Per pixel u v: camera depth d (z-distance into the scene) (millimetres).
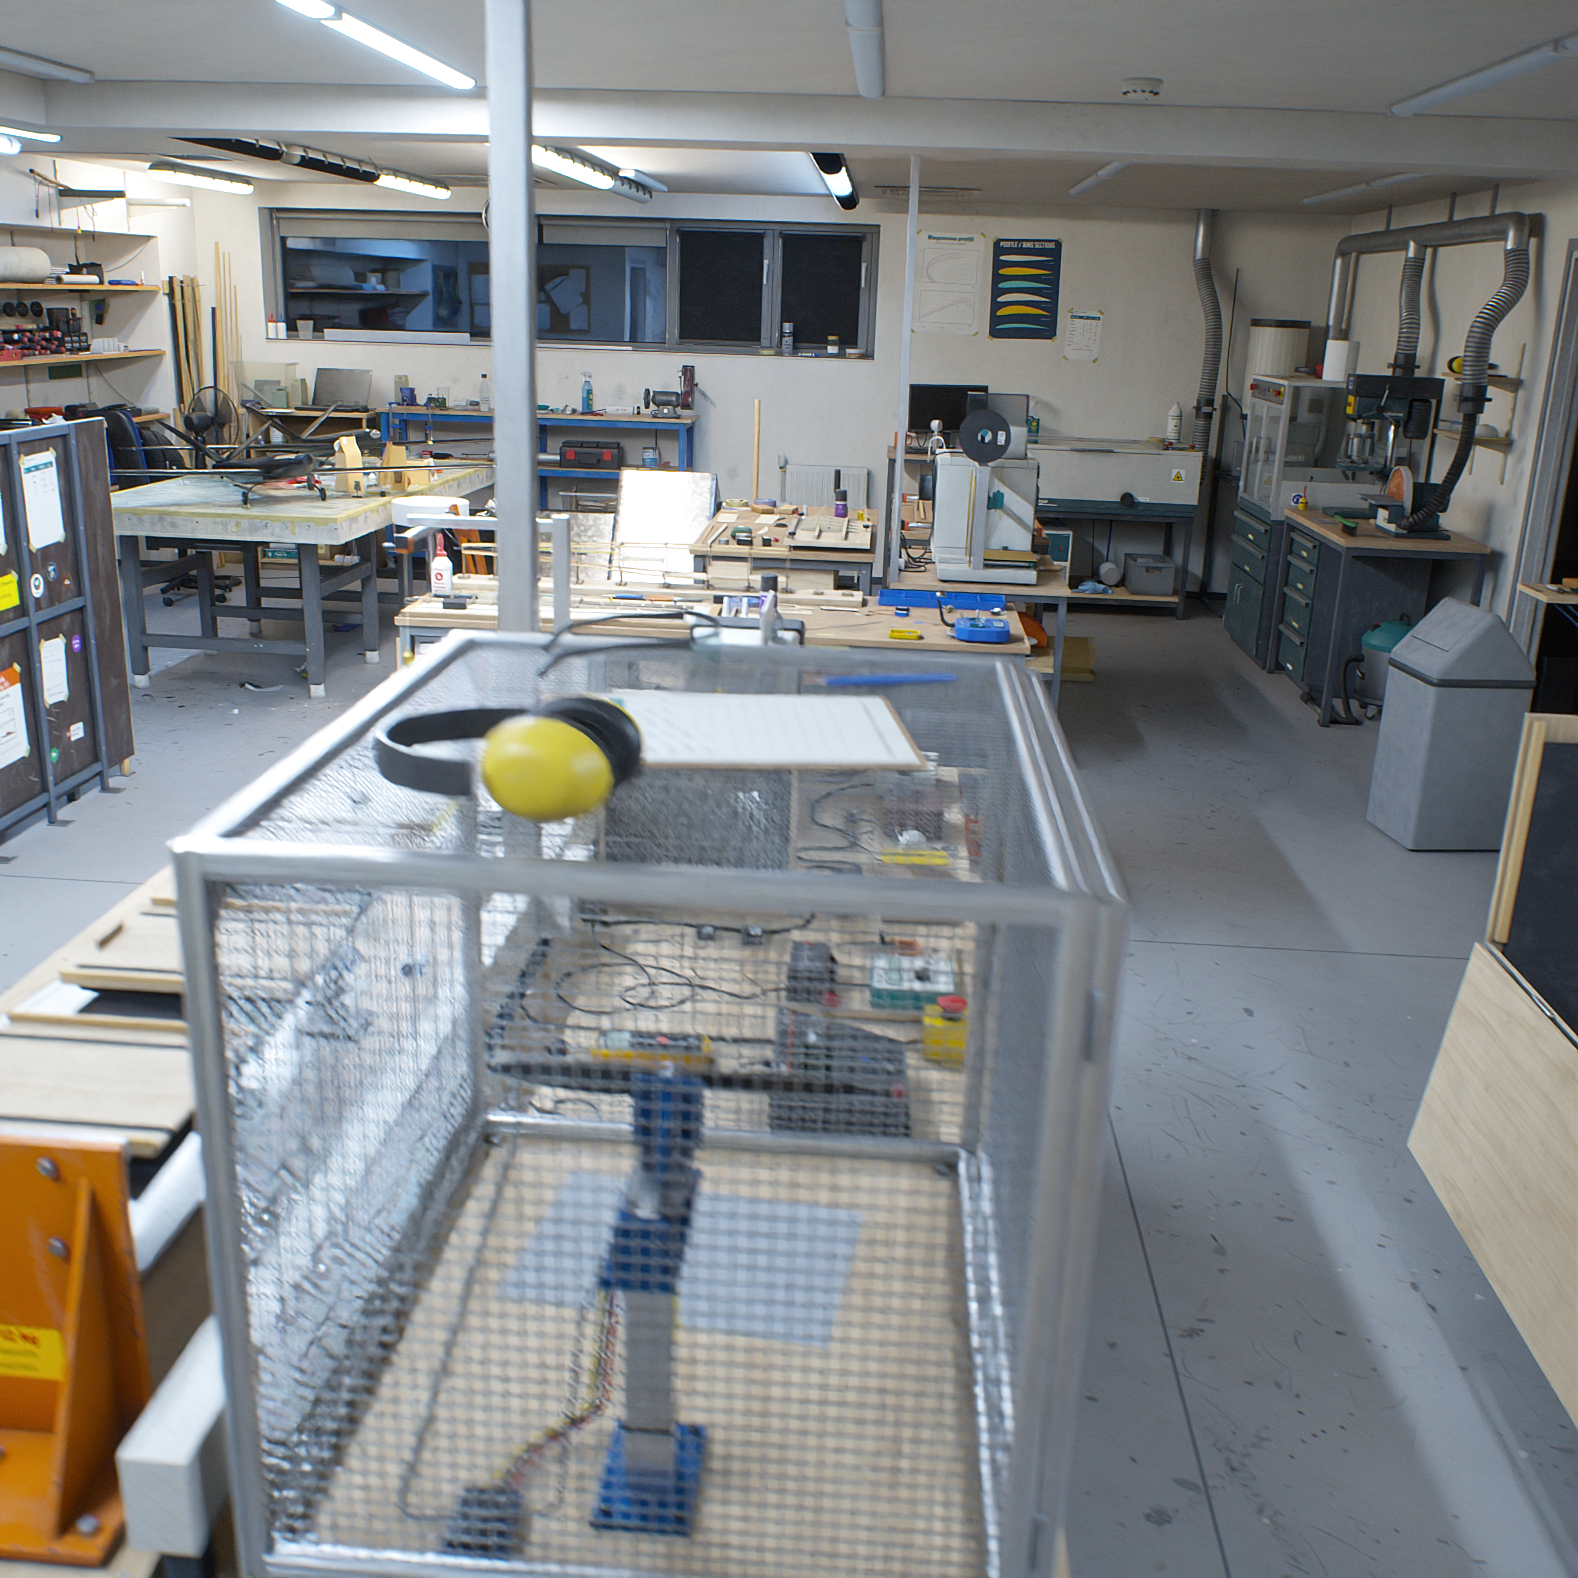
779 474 10003
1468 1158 2864
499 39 1952
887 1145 1802
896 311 9653
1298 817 5745
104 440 5466
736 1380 1112
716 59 4100
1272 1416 2607
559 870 994
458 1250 1609
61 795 5304
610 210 9591
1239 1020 4077
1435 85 4059
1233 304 9481
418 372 9967
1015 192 8509
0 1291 1291
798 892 986
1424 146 4661
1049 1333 1071
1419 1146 3082
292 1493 1174
